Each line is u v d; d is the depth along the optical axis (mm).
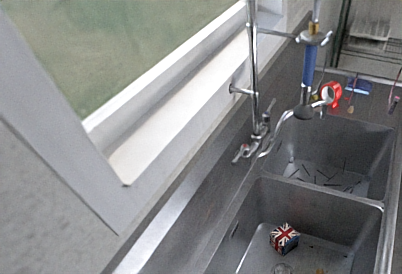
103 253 484
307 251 1167
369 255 915
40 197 348
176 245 642
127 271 513
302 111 714
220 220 874
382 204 942
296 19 1143
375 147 1305
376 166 1372
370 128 1232
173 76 642
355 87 1347
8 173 306
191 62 691
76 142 367
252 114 794
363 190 1411
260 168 1020
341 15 1866
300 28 1165
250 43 625
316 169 1489
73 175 378
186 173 643
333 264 1135
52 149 340
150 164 504
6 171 303
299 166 1497
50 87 316
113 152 515
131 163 500
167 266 631
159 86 608
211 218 797
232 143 777
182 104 614
